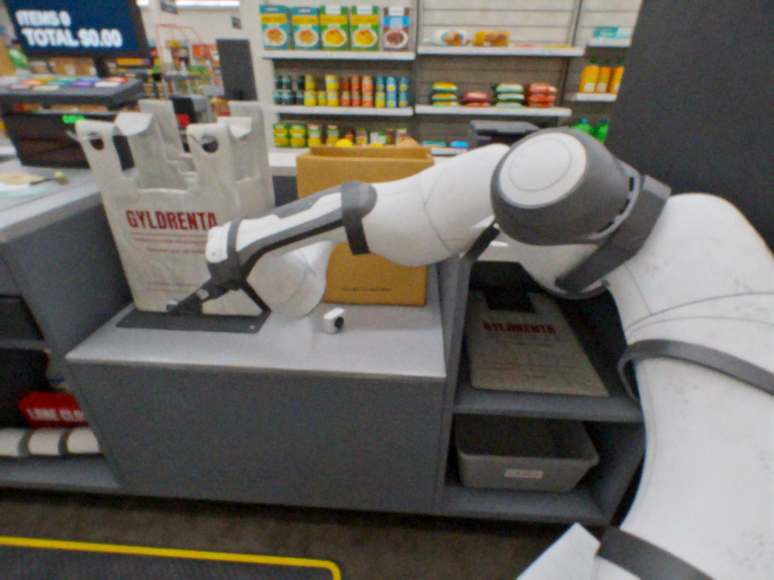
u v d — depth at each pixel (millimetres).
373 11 2858
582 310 1146
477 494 1032
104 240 919
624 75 1199
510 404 845
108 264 934
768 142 701
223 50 1105
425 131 3518
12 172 1026
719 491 233
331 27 2922
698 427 257
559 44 3144
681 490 247
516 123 984
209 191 805
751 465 231
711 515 228
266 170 993
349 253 952
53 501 1137
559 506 1007
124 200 825
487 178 422
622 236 308
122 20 1065
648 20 1085
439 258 489
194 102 1119
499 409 835
